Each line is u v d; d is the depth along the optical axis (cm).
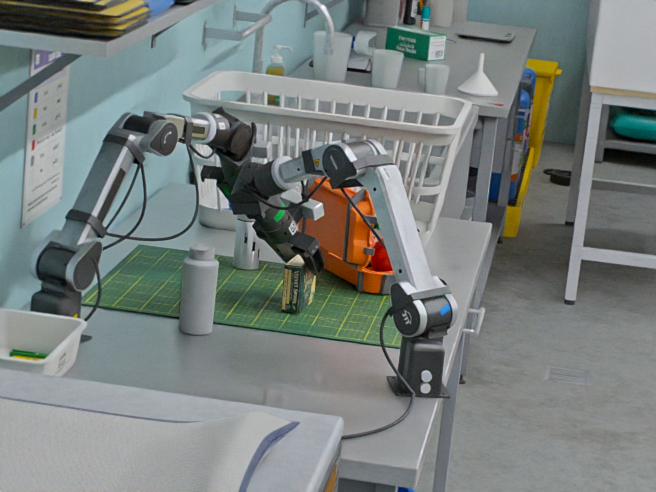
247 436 178.5
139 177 401.3
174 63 420.9
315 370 302.6
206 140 327.3
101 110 362.0
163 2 303.9
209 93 400.2
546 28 997.8
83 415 193.1
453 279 366.9
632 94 666.7
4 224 308.9
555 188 891.0
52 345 294.3
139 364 296.8
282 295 342.7
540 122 925.4
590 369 613.4
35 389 200.4
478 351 620.7
